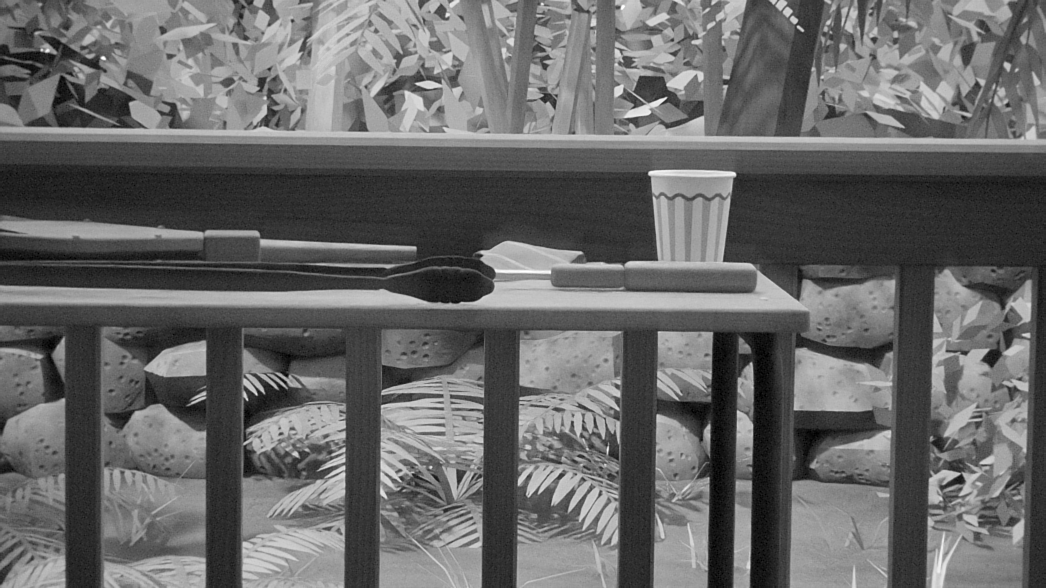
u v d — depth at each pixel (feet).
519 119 25.193
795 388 22.108
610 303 7.084
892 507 8.516
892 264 8.398
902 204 8.374
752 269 7.389
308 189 8.289
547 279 7.419
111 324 6.943
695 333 22.287
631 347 8.392
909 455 8.467
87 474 8.360
